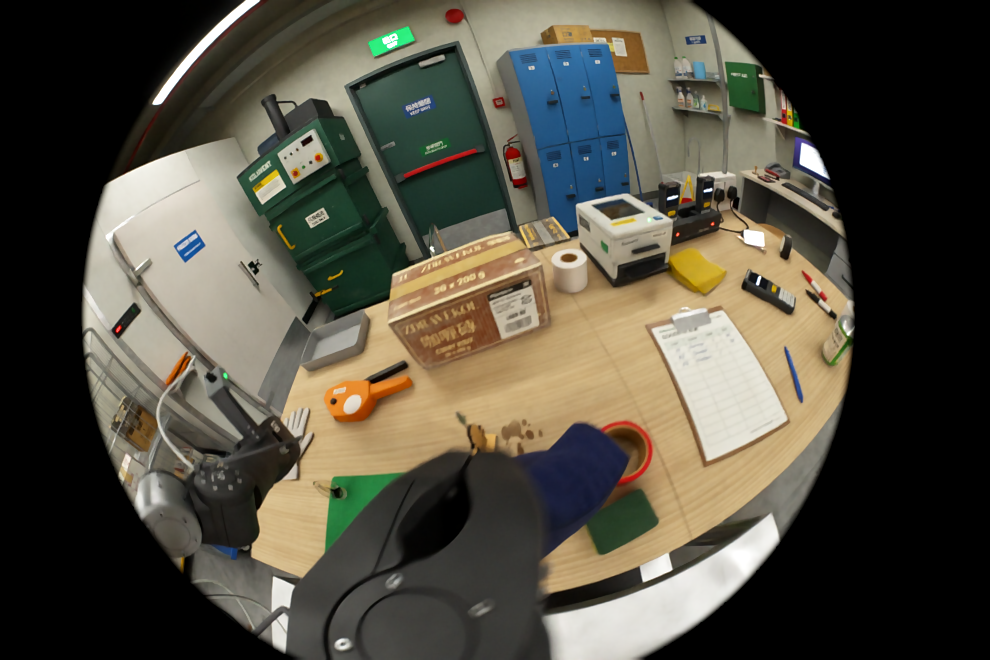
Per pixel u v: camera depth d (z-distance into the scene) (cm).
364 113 186.4
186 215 107.8
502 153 220.6
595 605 19.7
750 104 83.4
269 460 24.3
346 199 175.7
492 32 140.7
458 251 61.9
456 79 176.4
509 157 210.7
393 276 63.8
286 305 209.2
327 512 38.9
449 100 189.7
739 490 19.5
